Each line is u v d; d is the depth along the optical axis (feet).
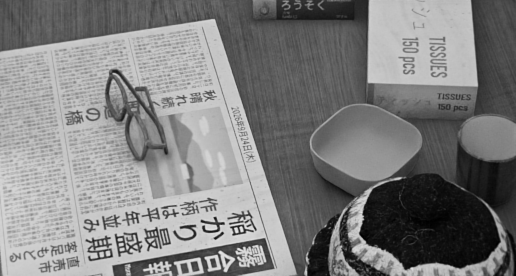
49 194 4.060
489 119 3.955
